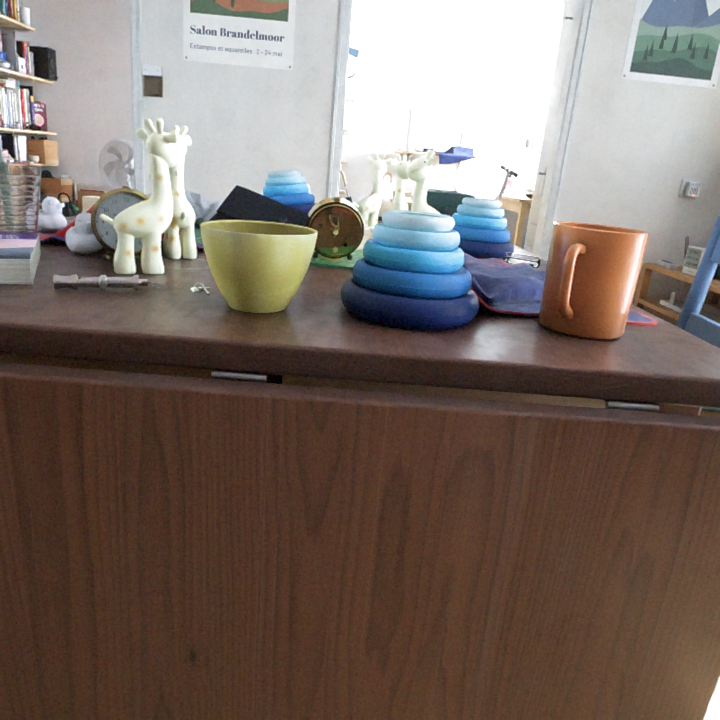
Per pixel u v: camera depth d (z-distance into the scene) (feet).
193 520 1.466
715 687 1.663
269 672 1.622
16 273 1.756
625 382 1.462
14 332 1.403
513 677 1.639
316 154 8.501
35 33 15.555
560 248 1.717
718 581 1.545
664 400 1.479
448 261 1.663
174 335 1.422
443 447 1.411
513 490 1.450
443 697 1.659
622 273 1.661
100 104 16.129
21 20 14.486
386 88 16.096
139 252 2.241
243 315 1.649
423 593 1.544
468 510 1.466
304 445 1.405
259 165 8.538
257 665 1.614
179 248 2.392
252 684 1.635
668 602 1.564
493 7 15.501
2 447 1.397
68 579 1.518
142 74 8.130
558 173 8.603
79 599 1.538
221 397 1.363
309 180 8.613
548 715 1.686
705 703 1.680
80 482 1.429
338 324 1.645
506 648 1.606
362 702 1.661
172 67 8.117
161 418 1.378
